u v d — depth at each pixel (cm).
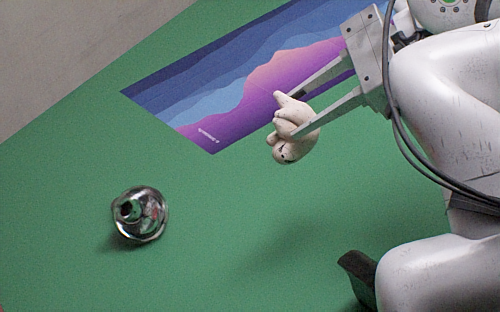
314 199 189.8
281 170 196.8
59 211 199.3
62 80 251.8
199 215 192.0
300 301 173.2
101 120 217.2
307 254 180.4
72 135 215.3
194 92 218.5
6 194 205.6
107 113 218.6
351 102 166.5
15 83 243.3
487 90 119.8
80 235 193.6
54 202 201.4
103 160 207.9
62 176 206.6
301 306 172.4
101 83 226.6
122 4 258.6
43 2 243.6
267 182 195.1
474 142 113.7
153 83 223.2
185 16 239.5
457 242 113.3
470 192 111.4
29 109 247.3
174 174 201.2
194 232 189.0
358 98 165.6
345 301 171.5
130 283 182.7
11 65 241.6
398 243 178.6
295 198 190.8
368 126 201.5
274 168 197.6
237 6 238.7
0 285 187.8
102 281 184.2
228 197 194.1
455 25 129.2
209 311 175.0
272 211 189.4
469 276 111.3
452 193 114.3
